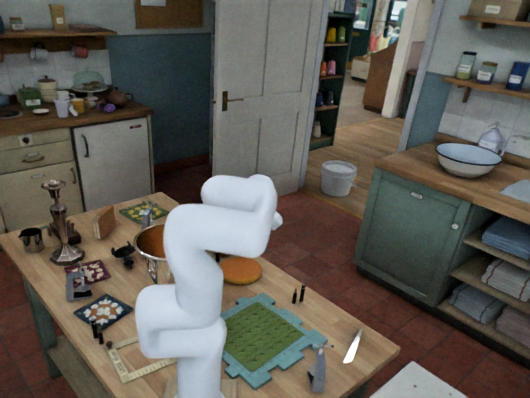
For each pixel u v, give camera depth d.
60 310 1.351
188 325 0.829
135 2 3.315
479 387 2.191
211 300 0.799
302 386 1.159
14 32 2.773
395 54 6.086
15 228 2.864
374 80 6.576
